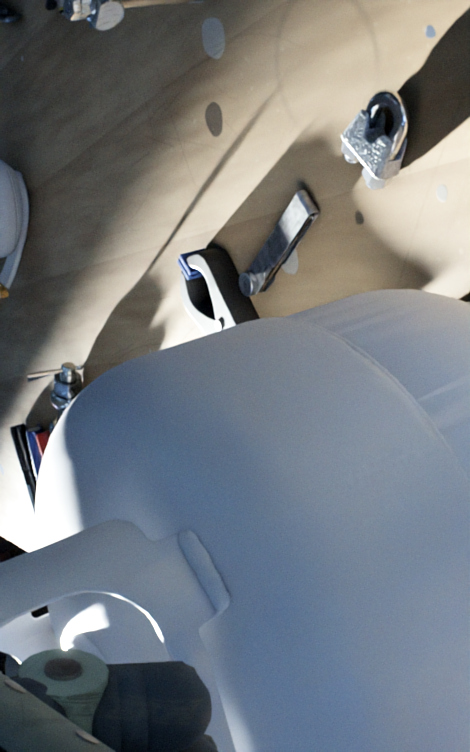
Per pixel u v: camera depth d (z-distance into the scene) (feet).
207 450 0.837
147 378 0.936
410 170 1.365
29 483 3.212
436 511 0.855
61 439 1.008
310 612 0.769
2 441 3.534
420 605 0.812
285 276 1.705
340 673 0.765
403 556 0.818
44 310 2.778
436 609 0.821
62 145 2.376
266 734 0.776
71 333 2.640
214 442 0.839
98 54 2.086
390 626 0.790
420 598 0.814
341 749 0.767
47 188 2.530
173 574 0.780
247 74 1.634
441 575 0.832
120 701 0.348
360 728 0.768
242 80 1.652
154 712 0.349
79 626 0.974
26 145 2.587
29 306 2.883
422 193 1.357
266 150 1.650
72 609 0.985
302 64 1.501
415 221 1.386
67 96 2.280
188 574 0.784
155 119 1.945
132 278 2.225
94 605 0.928
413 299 1.120
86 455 0.935
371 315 1.072
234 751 0.764
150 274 2.143
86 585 0.748
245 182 1.731
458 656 0.829
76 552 0.768
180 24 1.769
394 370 0.965
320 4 1.421
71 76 2.233
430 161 1.325
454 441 0.916
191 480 0.826
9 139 2.691
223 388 0.894
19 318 2.993
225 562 0.790
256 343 0.987
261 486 0.810
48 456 1.051
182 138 1.875
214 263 1.810
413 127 1.333
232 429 0.848
